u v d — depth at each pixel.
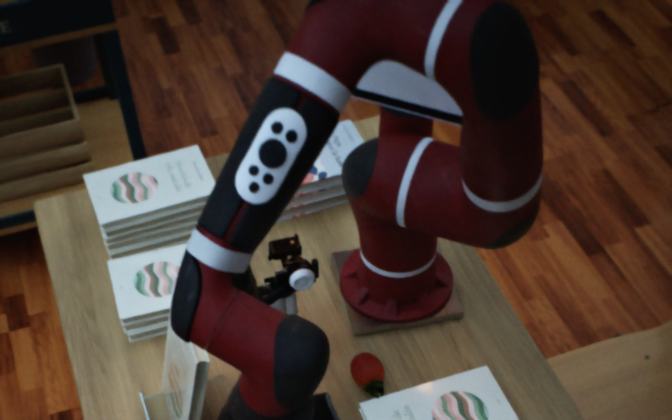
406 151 1.292
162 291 1.615
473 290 1.664
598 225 2.800
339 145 1.795
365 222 1.465
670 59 3.275
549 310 2.609
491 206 1.182
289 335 1.029
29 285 2.764
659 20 3.419
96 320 1.664
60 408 2.486
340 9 0.940
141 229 1.708
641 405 1.860
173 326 1.047
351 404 1.527
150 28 3.547
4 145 2.558
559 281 2.673
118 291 1.620
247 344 1.029
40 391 2.523
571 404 1.506
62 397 2.507
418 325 1.621
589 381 1.901
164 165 1.754
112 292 1.703
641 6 3.478
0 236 2.897
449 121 1.300
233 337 1.027
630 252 2.728
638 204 2.846
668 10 3.455
